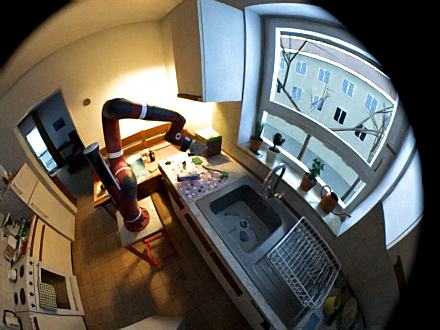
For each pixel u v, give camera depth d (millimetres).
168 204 1978
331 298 301
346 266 359
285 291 461
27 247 594
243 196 990
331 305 268
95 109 1153
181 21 255
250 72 531
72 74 613
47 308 429
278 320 372
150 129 1784
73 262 1390
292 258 560
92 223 1827
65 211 1611
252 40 333
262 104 722
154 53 954
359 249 275
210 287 1253
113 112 409
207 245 850
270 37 273
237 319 989
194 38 322
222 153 1159
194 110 1248
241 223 909
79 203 2130
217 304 1126
